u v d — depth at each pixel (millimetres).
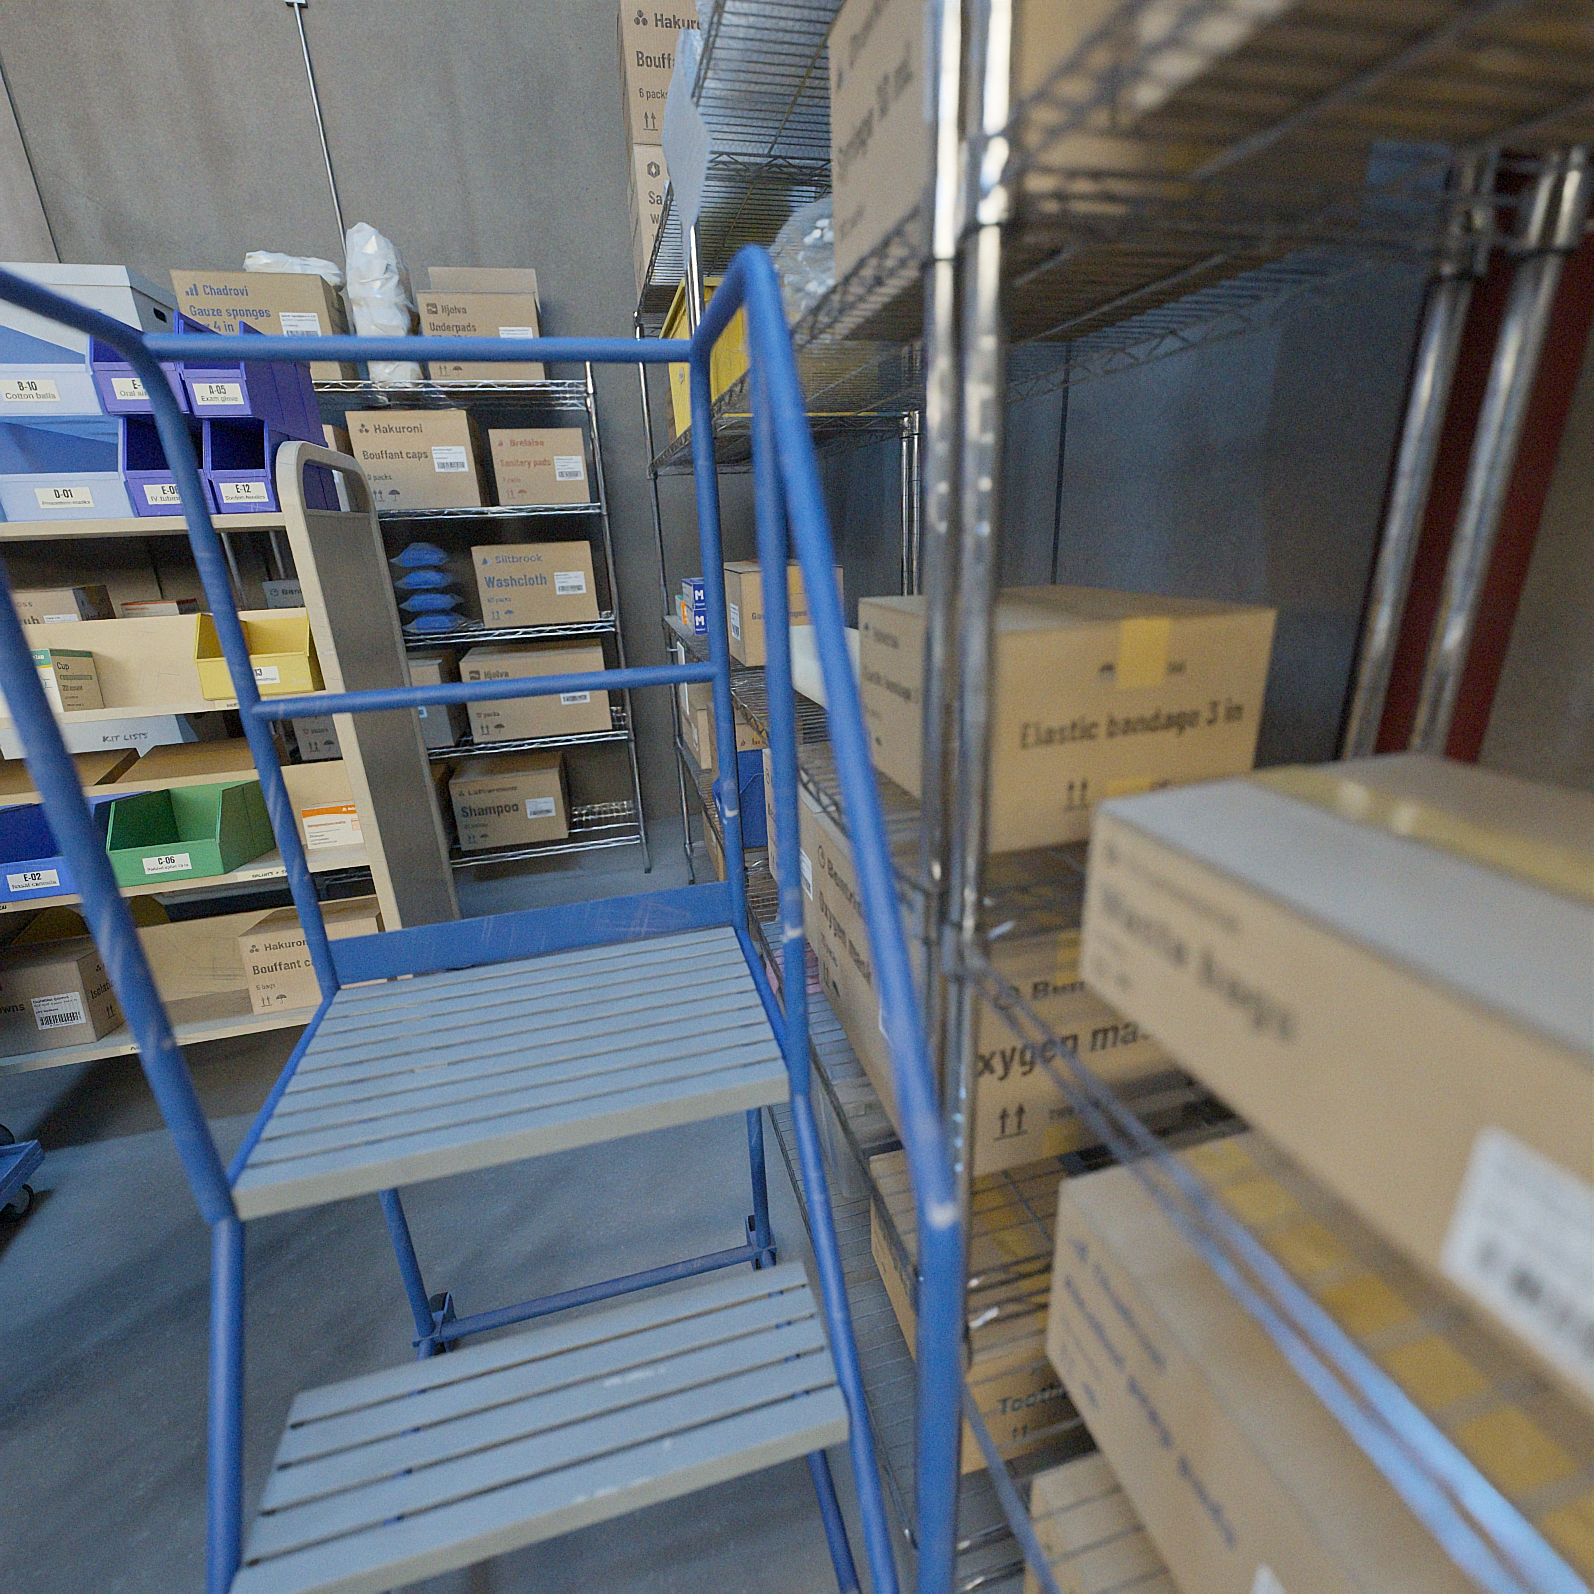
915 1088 468
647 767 3660
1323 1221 596
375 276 2430
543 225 2910
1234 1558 486
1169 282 681
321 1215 1626
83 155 2539
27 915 2069
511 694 980
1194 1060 417
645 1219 1583
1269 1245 578
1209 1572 513
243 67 2571
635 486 3269
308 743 2726
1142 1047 899
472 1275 1479
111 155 2556
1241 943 375
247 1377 1316
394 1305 1428
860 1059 1089
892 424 1678
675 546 3384
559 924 1101
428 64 2686
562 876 3174
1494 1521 237
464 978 1054
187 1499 1151
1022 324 844
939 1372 485
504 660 2806
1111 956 474
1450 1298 535
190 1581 1059
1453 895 343
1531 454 659
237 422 1525
